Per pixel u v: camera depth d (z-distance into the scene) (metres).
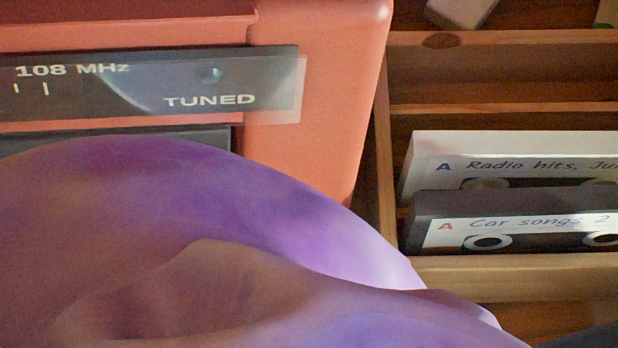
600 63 0.596
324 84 0.440
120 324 0.181
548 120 0.586
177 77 0.428
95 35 0.404
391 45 0.575
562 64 0.596
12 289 0.223
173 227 0.219
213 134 0.463
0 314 0.221
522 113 0.579
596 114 0.583
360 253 0.234
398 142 0.598
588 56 0.590
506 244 0.551
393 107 0.576
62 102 0.437
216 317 0.170
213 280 0.175
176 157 0.239
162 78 0.427
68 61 0.414
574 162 0.537
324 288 0.161
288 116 0.459
